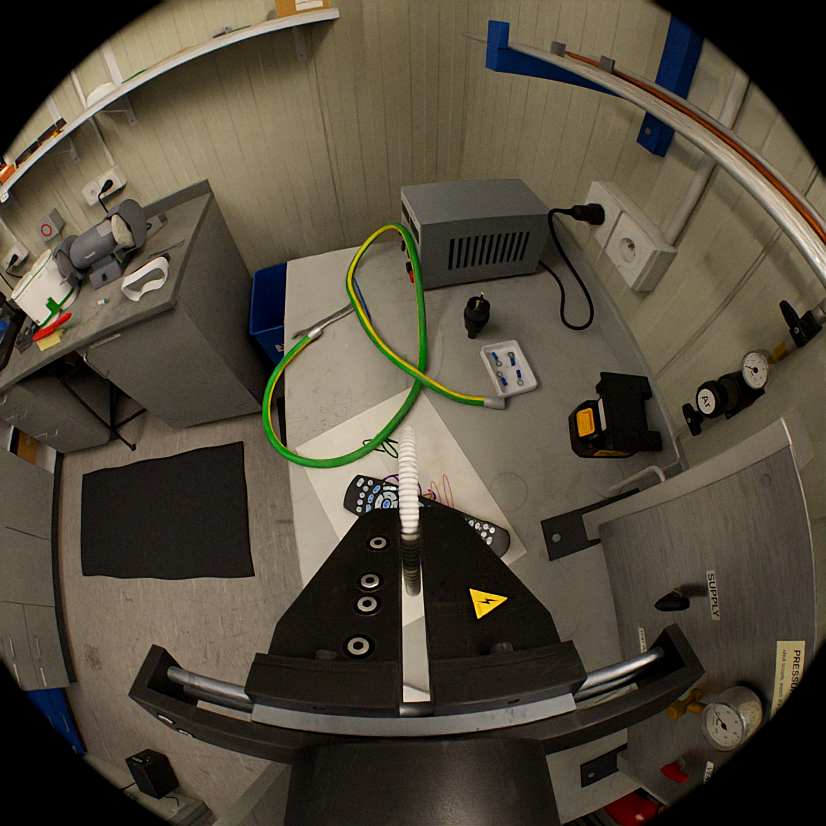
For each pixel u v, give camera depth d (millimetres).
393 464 496
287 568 1246
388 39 611
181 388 1135
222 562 1237
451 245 539
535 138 605
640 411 416
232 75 600
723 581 174
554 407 527
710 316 331
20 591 731
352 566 104
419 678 369
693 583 212
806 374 185
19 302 584
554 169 590
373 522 126
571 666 57
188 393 1176
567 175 556
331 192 1147
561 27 307
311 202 1167
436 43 638
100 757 589
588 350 572
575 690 55
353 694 56
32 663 567
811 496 178
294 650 72
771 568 124
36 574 902
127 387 1030
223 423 1513
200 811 552
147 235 896
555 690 54
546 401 532
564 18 282
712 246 288
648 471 305
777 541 123
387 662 64
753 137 141
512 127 678
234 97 679
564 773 270
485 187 534
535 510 462
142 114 577
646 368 487
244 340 1285
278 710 55
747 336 272
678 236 344
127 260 824
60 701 656
